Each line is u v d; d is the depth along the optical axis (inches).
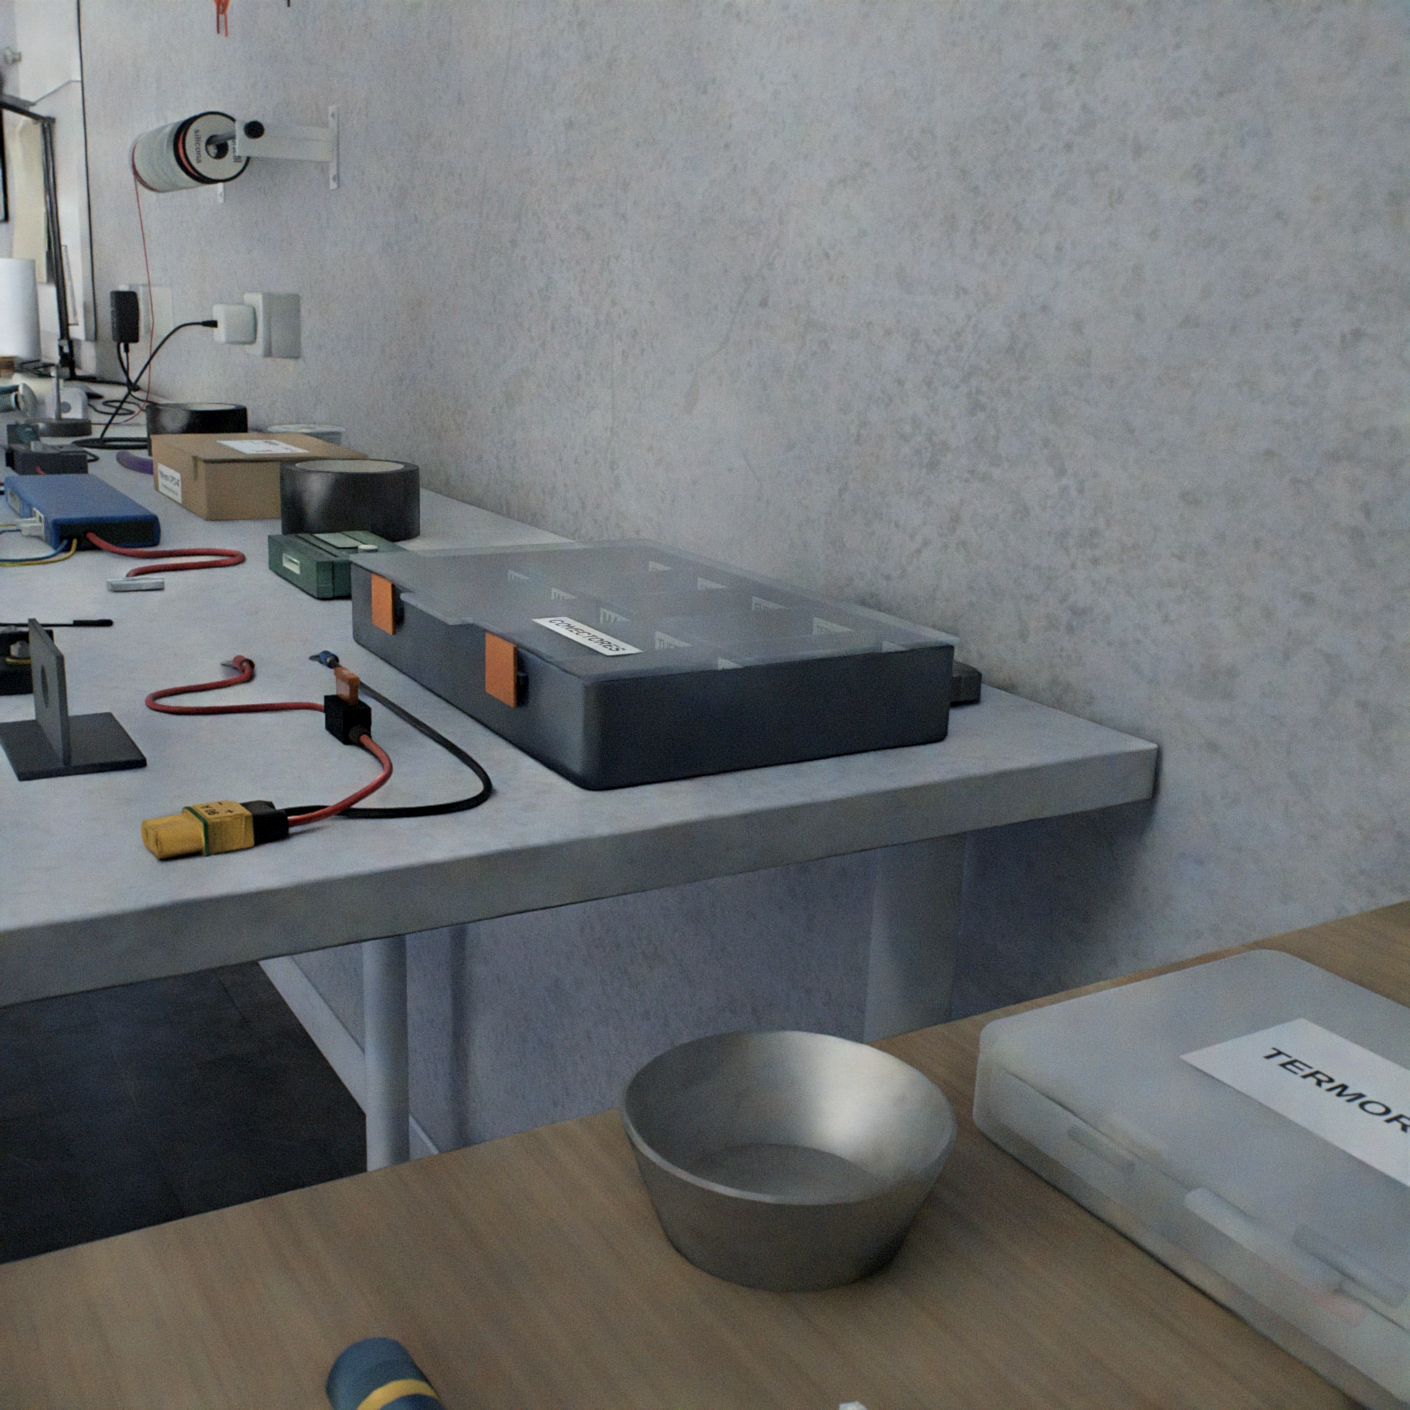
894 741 25.27
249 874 19.00
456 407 52.33
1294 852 24.27
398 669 29.13
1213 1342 9.80
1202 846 25.90
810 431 34.54
